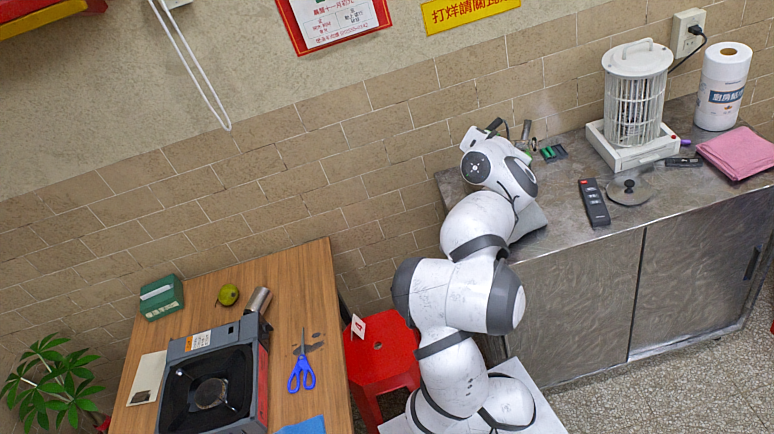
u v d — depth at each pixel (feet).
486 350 5.933
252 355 4.457
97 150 4.634
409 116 4.941
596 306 5.021
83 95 4.274
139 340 5.322
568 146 5.182
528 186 3.574
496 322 2.514
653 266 4.836
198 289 5.638
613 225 4.338
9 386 5.651
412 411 3.289
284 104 4.640
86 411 6.094
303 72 4.467
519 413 3.161
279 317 5.055
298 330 4.880
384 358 5.487
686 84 5.212
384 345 5.602
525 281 4.564
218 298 5.336
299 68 4.436
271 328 4.797
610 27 4.650
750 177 4.312
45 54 4.000
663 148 4.644
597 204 4.448
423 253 6.261
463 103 4.941
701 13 4.537
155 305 5.348
